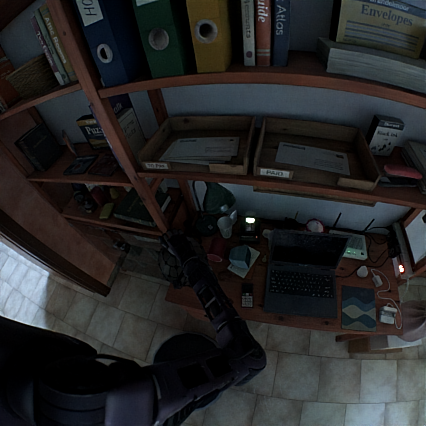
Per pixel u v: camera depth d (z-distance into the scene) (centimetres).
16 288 174.2
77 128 88.0
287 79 30.5
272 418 102.0
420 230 89.3
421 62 27.6
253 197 103.3
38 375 13.6
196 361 27.7
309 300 81.3
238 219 114.0
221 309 45.8
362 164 51.6
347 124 60.6
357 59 26.4
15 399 11.5
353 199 86.0
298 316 79.4
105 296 165.0
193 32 27.3
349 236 74.1
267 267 93.7
